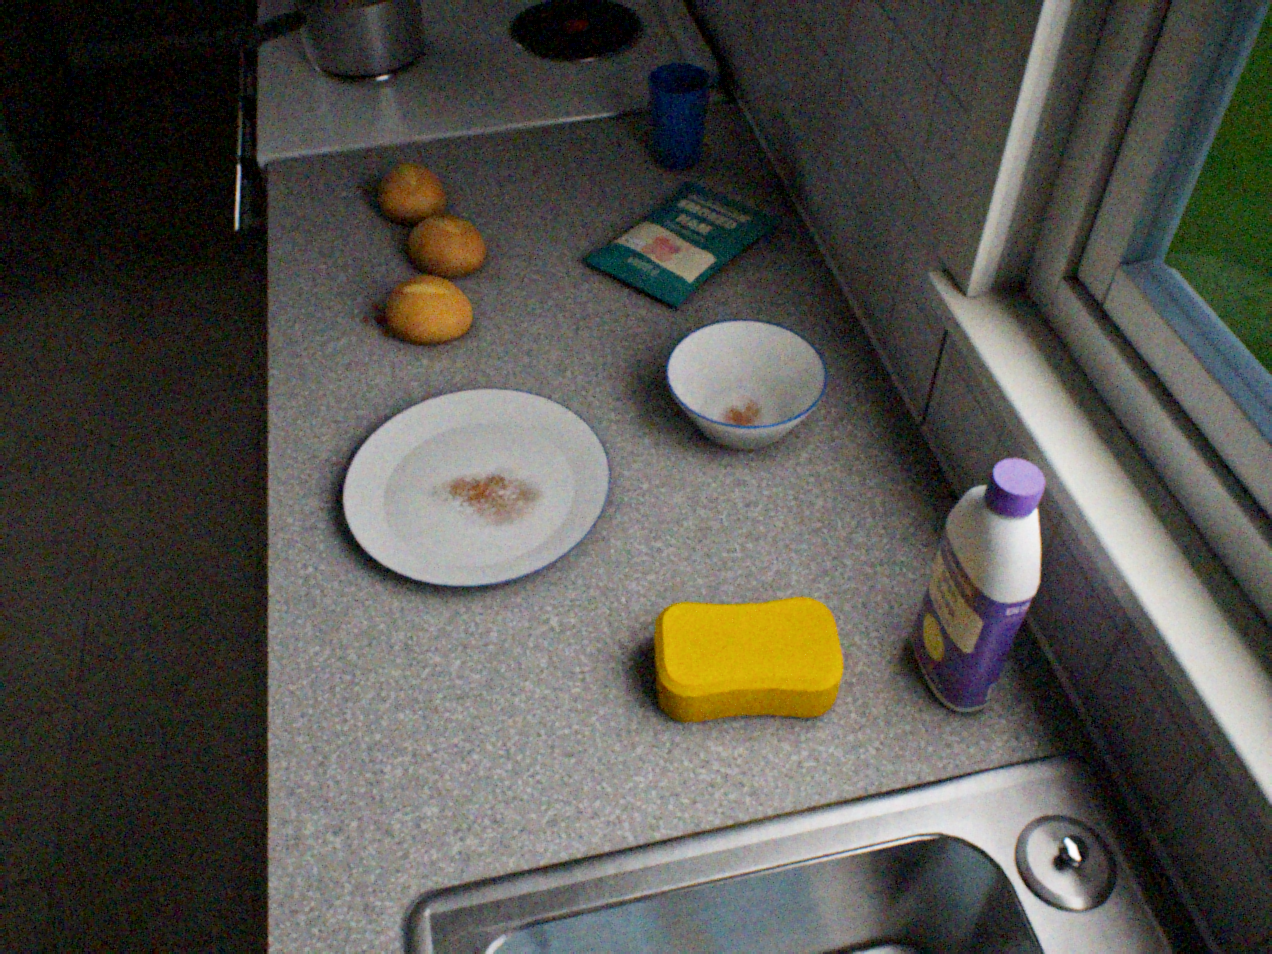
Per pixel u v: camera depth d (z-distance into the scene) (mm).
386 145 1417
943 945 870
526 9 1645
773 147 1366
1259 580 702
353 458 1016
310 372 1125
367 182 1355
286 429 1071
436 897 760
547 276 1226
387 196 1276
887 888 835
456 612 924
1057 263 869
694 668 826
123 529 2179
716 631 848
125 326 2594
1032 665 883
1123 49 745
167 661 1973
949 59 885
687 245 1225
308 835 795
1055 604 867
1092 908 750
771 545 968
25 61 3011
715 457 1039
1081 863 750
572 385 1108
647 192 1333
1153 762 769
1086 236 844
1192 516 757
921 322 1024
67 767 1836
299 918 756
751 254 1248
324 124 1442
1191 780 728
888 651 893
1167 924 742
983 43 829
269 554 968
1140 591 720
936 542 968
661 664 832
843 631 907
